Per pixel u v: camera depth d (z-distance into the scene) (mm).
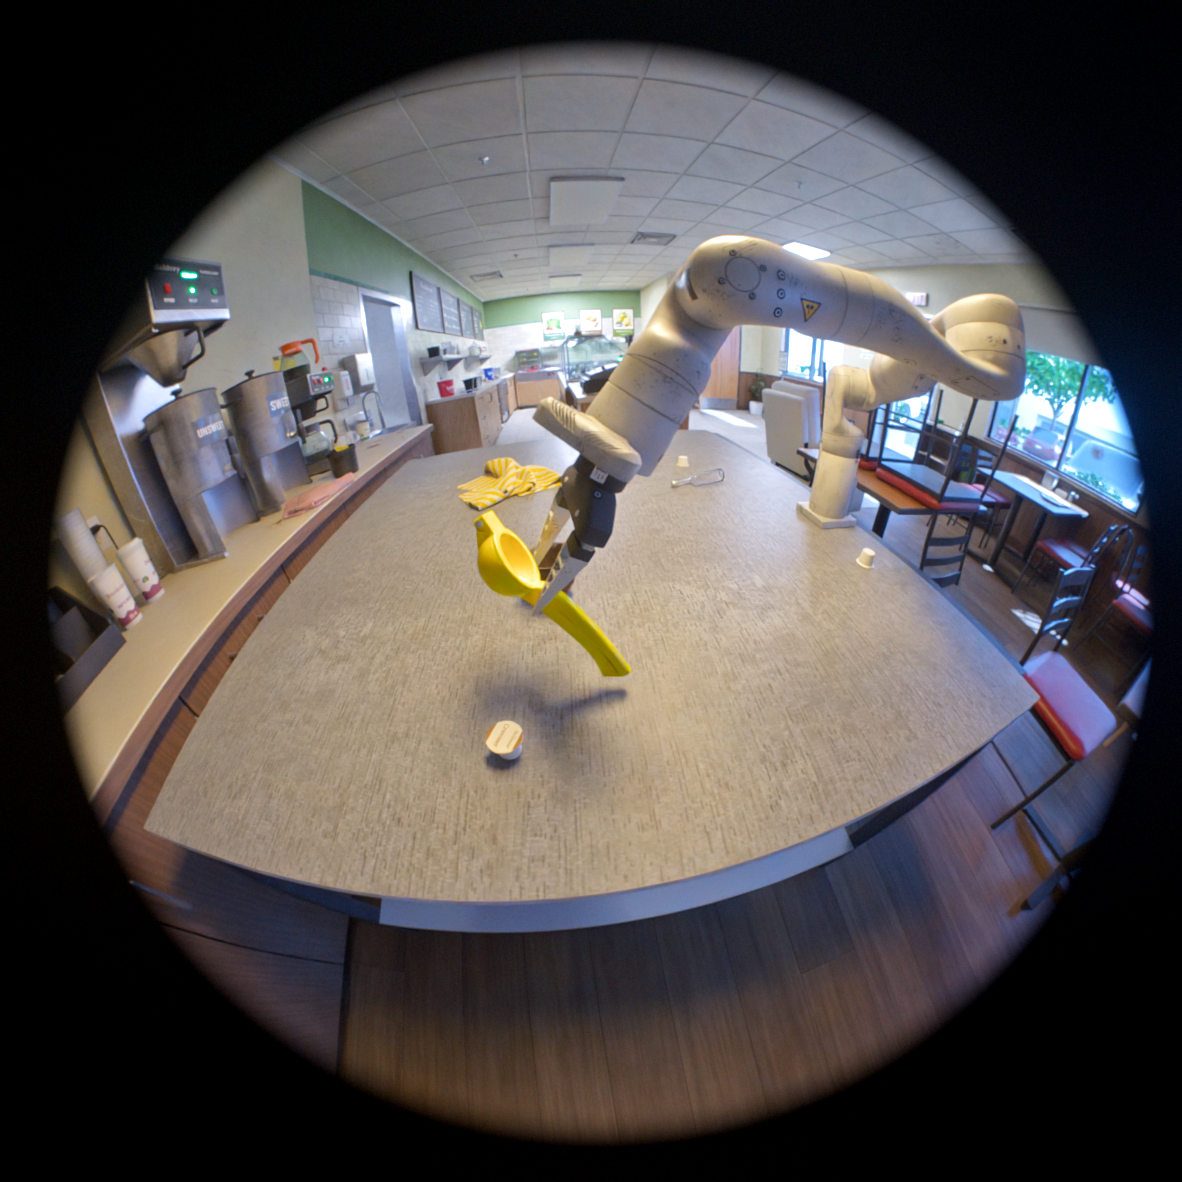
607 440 232
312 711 380
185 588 583
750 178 1617
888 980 462
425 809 293
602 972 645
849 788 281
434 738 361
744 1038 446
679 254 4069
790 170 1367
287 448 1082
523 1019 528
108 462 425
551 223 2704
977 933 450
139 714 273
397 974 583
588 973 643
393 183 1349
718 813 285
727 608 516
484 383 5110
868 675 390
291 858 226
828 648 436
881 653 416
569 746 354
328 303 1574
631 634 484
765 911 735
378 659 460
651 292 6356
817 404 2206
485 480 1031
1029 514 2008
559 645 474
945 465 2769
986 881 563
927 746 294
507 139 1163
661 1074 396
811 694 380
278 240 942
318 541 911
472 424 3839
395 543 749
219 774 281
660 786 313
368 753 339
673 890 666
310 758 325
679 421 269
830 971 542
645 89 768
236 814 246
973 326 182
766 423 2708
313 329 1493
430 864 249
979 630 425
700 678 417
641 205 2382
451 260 3493
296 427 949
